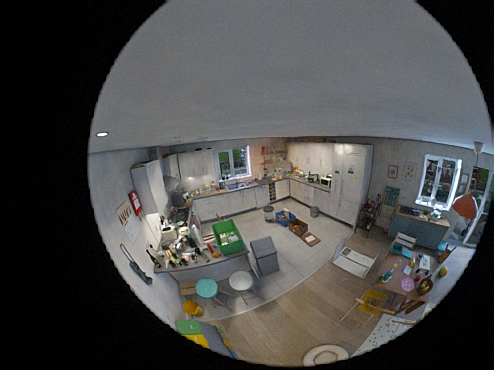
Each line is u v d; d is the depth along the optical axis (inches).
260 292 45.59
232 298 36.57
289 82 8.70
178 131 23.44
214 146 128.26
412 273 20.96
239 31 2.70
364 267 56.69
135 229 16.71
